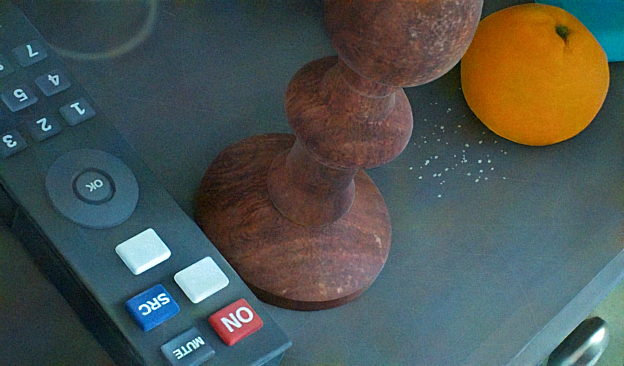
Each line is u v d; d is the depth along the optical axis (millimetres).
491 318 640
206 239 595
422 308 633
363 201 637
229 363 569
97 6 671
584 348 716
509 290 650
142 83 655
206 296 580
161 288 575
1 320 578
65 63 650
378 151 569
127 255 578
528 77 659
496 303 645
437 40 518
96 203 588
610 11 745
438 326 631
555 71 659
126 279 576
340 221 621
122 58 659
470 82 674
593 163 701
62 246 576
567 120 668
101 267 575
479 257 655
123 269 578
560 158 697
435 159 677
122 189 594
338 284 616
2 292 585
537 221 674
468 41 530
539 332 644
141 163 605
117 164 599
